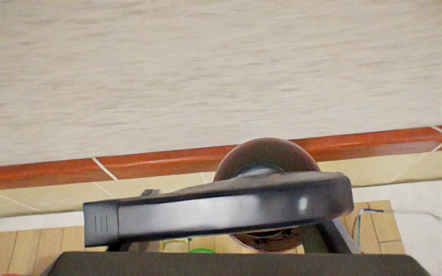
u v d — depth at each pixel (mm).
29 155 357
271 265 75
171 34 209
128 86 256
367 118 332
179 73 246
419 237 469
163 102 280
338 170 443
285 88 274
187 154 360
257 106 297
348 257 78
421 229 474
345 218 488
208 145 365
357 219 445
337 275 72
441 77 274
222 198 92
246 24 206
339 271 73
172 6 189
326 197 96
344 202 102
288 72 254
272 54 234
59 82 245
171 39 213
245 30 211
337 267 75
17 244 507
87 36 205
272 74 255
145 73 243
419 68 260
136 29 203
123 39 210
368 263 76
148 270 74
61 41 208
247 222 90
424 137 349
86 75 240
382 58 246
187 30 207
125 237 93
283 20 205
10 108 272
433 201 492
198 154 359
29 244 505
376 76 266
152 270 74
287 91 278
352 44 229
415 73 266
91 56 222
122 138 335
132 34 207
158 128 321
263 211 90
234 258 78
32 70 231
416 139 350
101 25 198
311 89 277
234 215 91
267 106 298
